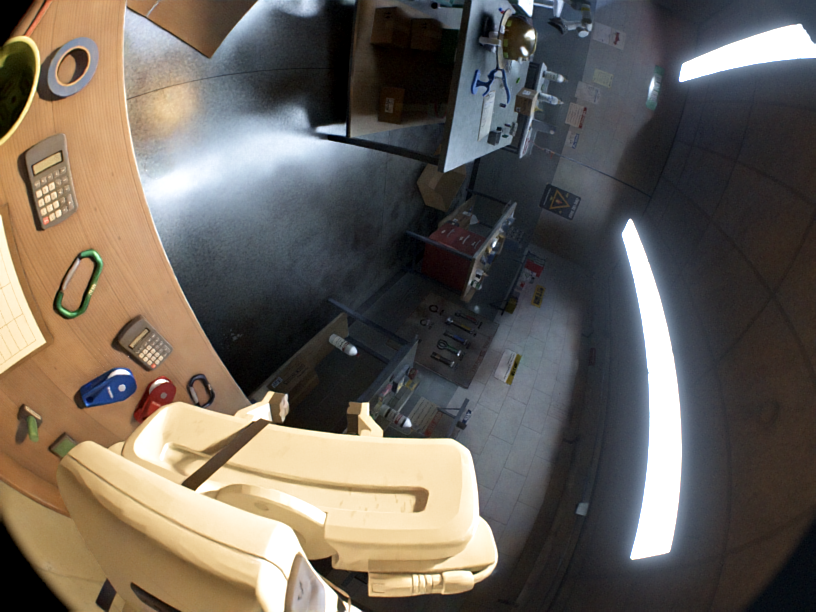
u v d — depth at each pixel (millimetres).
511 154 4021
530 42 940
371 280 3079
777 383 455
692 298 1565
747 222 965
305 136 1483
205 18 602
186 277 1181
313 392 2241
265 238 1582
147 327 362
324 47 1215
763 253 773
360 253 2644
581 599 779
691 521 561
